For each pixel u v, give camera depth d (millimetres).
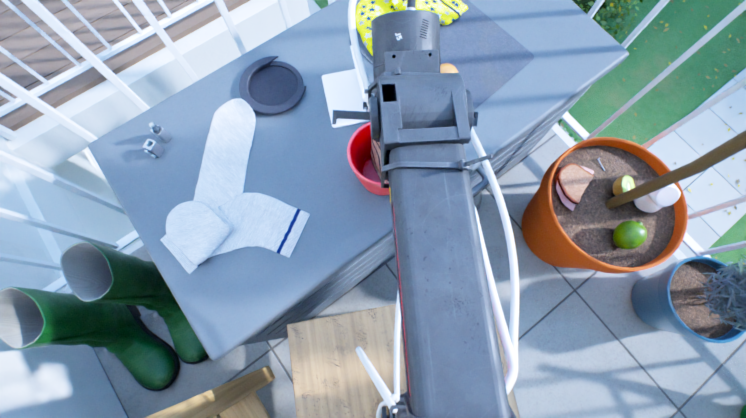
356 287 1138
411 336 217
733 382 1074
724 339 930
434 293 224
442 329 216
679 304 978
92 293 828
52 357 933
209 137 688
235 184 662
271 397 1048
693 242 1089
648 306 1047
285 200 657
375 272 1152
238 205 649
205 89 720
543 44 760
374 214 652
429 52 321
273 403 1044
